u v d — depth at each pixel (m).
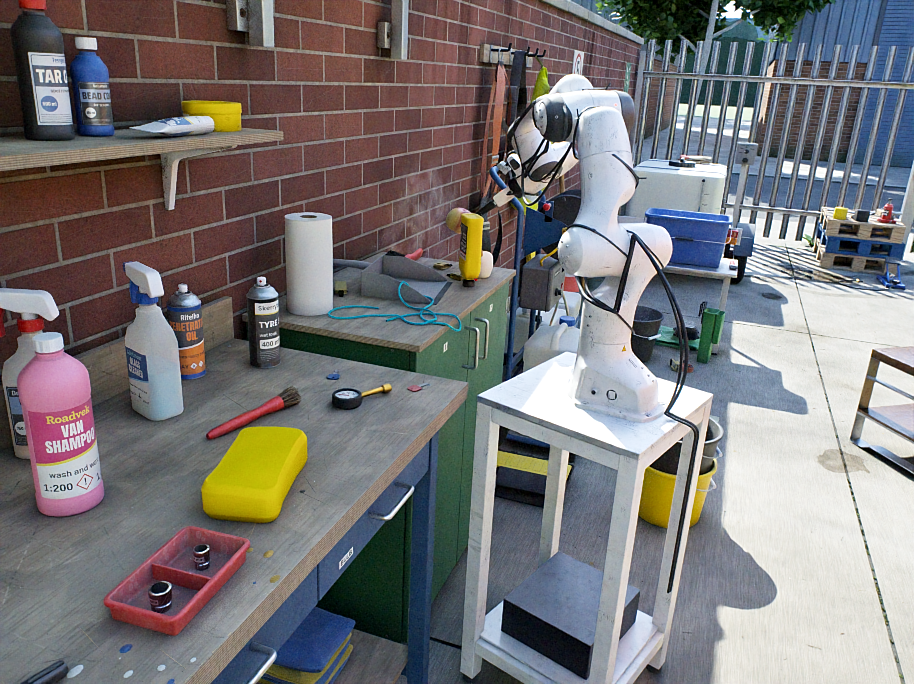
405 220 2.613
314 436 1.277
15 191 1.162
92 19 1.246
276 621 1.022
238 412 1.351
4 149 0.980
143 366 1.269
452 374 1.908
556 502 2.007
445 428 1.926
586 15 4.738
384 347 1.664
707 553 2.456
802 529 2.618
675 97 7.380
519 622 1.801
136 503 1.059
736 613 2.181
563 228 2.764
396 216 2.536
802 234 7.346
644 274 1.529
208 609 0.860
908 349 3.164
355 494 1.109
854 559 2.463
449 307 1.889
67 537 0.976
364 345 1.681
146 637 0.814
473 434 2.190
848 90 6.847
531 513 2.632
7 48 1.112
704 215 4.321
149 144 1.144
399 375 1.553
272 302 1.515
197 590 0.884
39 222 1.212
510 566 2.340
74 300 1.305
